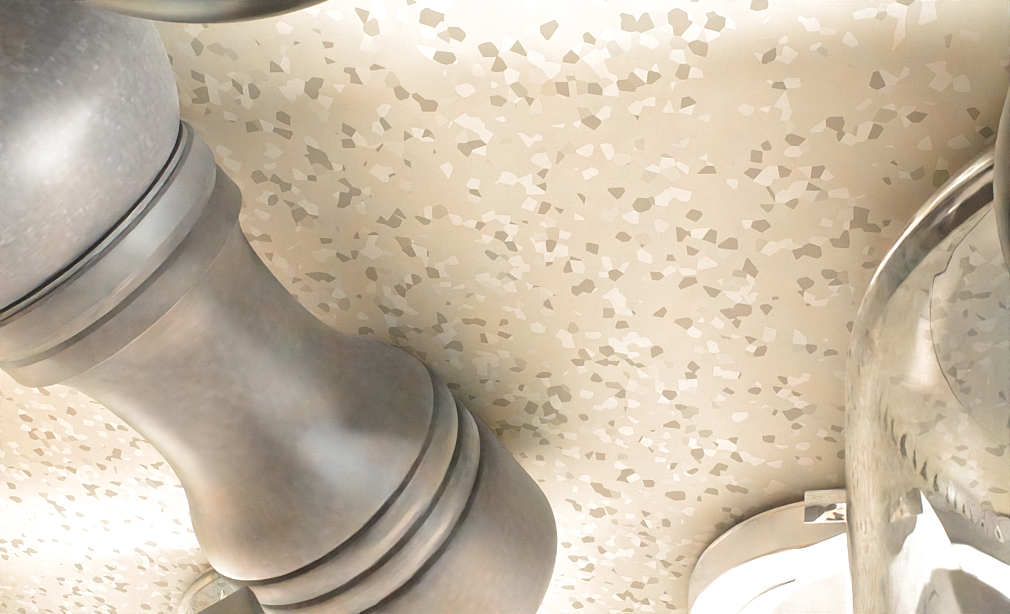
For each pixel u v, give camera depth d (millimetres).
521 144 168
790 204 167
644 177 168
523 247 182
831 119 156
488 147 170
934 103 151
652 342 191
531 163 170
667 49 153
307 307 201
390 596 177
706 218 171
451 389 210
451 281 190
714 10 148
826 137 158
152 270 146
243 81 170
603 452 214
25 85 129
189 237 149
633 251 178
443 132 169
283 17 161
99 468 249
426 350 203
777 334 185
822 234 169
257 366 163
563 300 189
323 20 160
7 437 247
